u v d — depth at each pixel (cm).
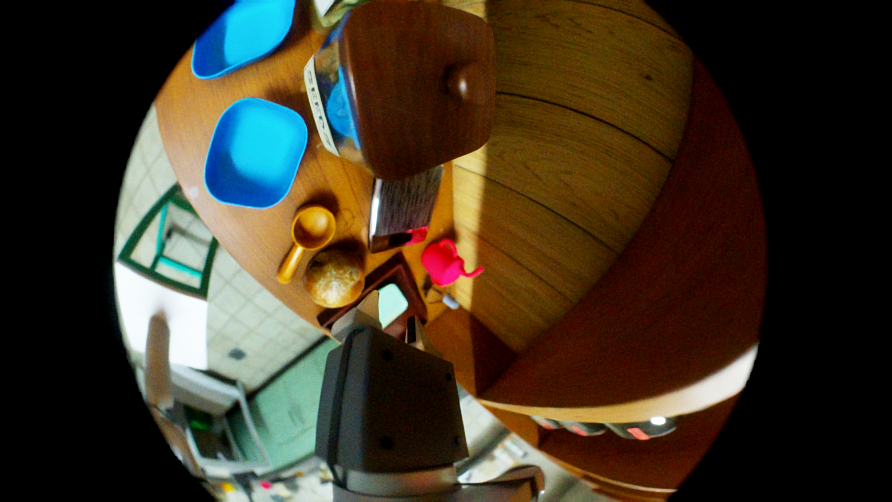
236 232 15.1
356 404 7.0
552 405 10.2
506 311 51.9
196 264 46.3
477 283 55.8
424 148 11.2
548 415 11.5
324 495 74.0
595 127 13.7
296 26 5.9
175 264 27.3
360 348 9.6
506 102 19.7
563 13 5.9
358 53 5.1
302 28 6.6
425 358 12.2
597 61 8.2
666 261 6.7
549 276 32.5
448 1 11.0
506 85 17.9
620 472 8.9
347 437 5.9
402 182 27.7
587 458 19.5
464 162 32.6
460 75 6.7
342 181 23.1
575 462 21.4
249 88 7.8
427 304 62.3
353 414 6.7
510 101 19.2
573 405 7.8
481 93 7.9
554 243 27.9
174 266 26.9
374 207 27.6
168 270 29.7
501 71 16.8
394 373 9.4
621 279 14.1
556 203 23.8
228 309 70.6
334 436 6.2
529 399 15.5
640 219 14.8
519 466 101.6
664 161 9.1
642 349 5.4
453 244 40.9
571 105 14.1
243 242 16.4
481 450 119.0
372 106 7.5
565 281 29.9
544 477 87.7
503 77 17.3
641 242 12.7
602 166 15.8
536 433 43.7
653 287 7.3
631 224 16.1
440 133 11.2
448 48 7.2
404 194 29.3
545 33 9.4
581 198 20.3
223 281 63.6
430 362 12.4
